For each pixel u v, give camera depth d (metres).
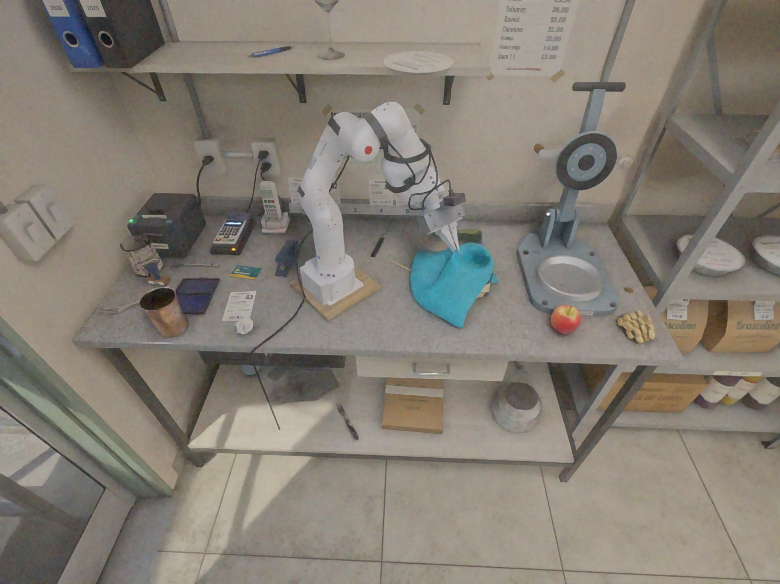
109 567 1.499
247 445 1.620
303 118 1.340
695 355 1.478
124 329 1.125
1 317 0.945
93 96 1.208
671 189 1.463
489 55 1.189
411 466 1.760
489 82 1.240
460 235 1.390
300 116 1.336
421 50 1.115
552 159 1.403
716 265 1.198
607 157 1.119
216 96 1.303
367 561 1.515
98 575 1.467
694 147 1.084
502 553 1.530
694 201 1.492
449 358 1.084
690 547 1.542
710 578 1.473
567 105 1.277
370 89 1.269
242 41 1.186
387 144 0.963
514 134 1.348
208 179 1.513
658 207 1.516
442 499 1.665
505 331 1.116
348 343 1.088
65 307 1.129
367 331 1.118
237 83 1.273
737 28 1.118
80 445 1.330
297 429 1.667
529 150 1.384
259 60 1.055
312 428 1.670
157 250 1.319
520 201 1.523
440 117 1.320
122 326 1.133
